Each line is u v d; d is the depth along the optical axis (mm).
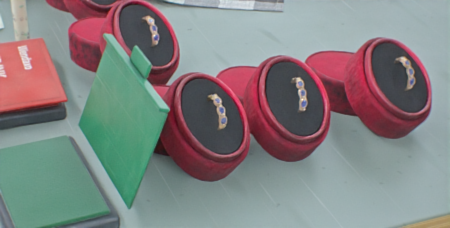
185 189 519
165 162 541
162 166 538
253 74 541
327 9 726
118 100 507
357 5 733
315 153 552
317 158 547
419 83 555
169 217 497
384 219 498
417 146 560
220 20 706
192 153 504
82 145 556
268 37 682
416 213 503
